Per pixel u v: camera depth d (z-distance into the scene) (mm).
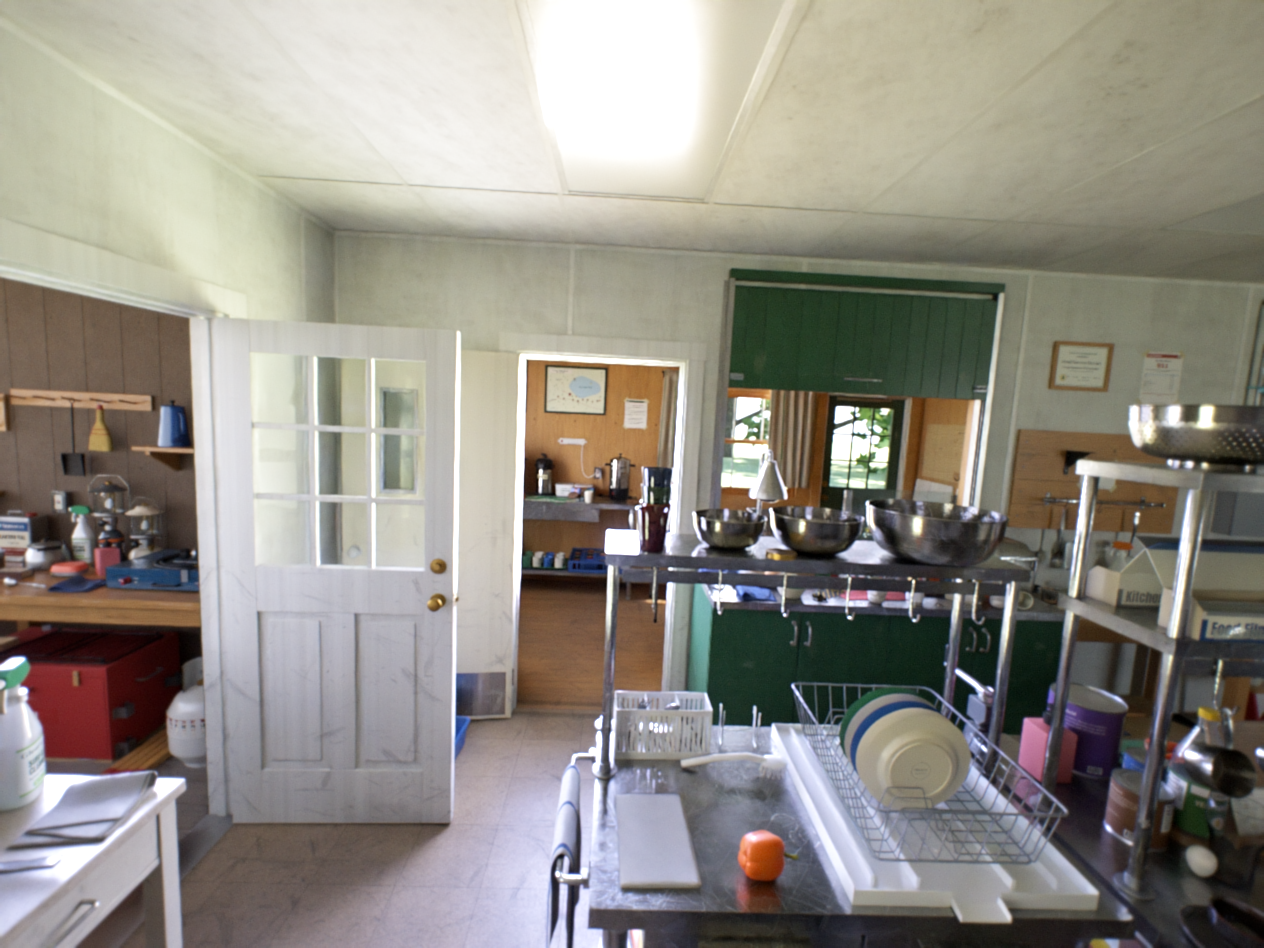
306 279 2607
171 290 1807
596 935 1844
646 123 1655
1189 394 3049
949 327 2923
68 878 991
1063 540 3125
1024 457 3044
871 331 2915
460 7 1203
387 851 2146
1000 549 2615
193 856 2073
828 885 1030
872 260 2906
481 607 2992
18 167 1353
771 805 1235
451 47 1339
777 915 969
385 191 2285
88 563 2872
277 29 1305
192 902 1892
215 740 2240
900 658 2549
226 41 1358
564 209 2381
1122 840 1181
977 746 1504
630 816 1174
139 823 1137
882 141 1685
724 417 2941
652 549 1293
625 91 1495
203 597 2185
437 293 2887
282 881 1991
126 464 2944
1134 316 2993
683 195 2186
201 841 2144
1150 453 1108
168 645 2877
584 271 2894
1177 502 3117
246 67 1463
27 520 2817
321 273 2734
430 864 2095
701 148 1794
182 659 3071
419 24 1263
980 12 1144
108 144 1584
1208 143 1606
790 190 2078
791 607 2481
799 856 1095
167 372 2897
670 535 1451
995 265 2901
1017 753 1475
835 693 2560
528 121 1669
